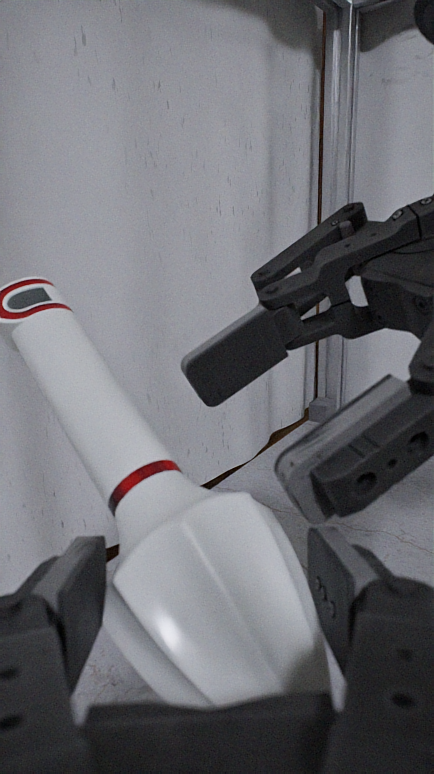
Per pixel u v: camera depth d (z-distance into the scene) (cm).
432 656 5.9
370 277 16.1
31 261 43.5
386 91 75.3
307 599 12.3
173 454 62.6
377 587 9.0
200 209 59.3
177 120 54.1
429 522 58.1
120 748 5.4
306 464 11.2
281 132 71.4
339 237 20.1
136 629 11.4
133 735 5.5
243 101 61.5
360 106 78.9
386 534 56.2
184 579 10.8
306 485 11.5
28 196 42.3
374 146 78.8
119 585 11.0
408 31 71.3
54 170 43.7
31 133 41.7
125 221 49.1
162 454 14.3
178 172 55.5
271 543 11.6
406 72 72.8
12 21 39.0
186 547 10.9
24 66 40.3
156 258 54.3
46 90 42.0
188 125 55.5
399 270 15.4
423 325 14.9
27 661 6.0
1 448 41.7
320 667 11.3
